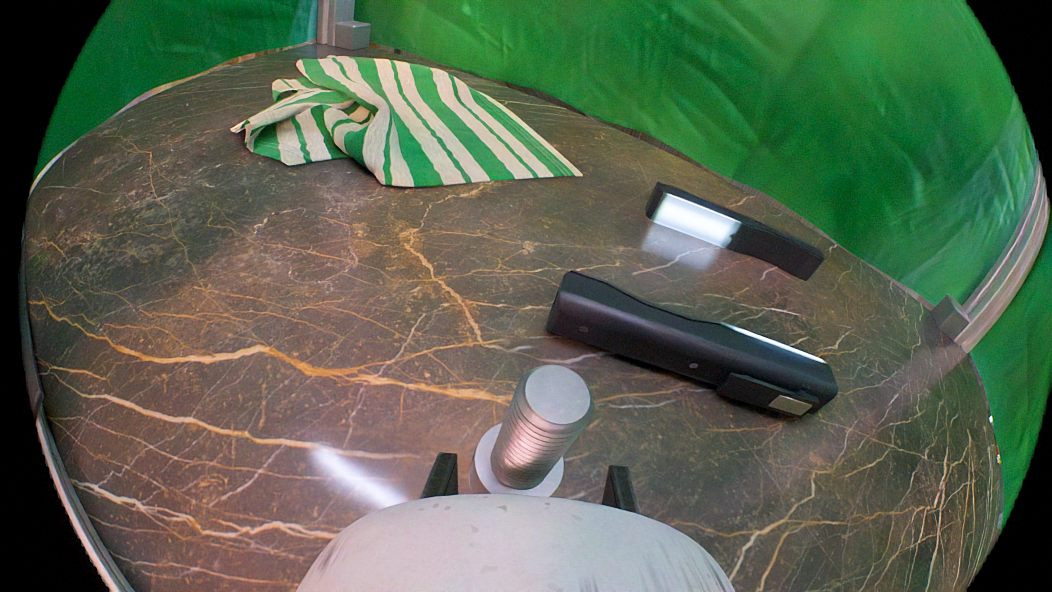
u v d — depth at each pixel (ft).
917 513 0.516
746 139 1.300
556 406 0.300
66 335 0.350
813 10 0.924
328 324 0.542
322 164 0.826
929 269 1.206
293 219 0.676
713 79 1.256
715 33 1.165
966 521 0.499
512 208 0.868
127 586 0.182
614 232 0.903
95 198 0.556
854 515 0.502
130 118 0.813
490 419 0.508
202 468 0.348
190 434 0.368
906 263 1.230
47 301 0.354
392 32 1.620
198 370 0.427
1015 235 0.809
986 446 0.715
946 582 0.378
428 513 0.167
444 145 0.993
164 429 0.356
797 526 0.477
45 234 0.425
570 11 1.328
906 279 1.272
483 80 1.519
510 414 0.321
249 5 1.184
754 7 1.038
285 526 0.343
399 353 0.542
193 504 0.315
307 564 0.324
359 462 0.421
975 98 0.731
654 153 1.365
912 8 0.722
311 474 0.393
